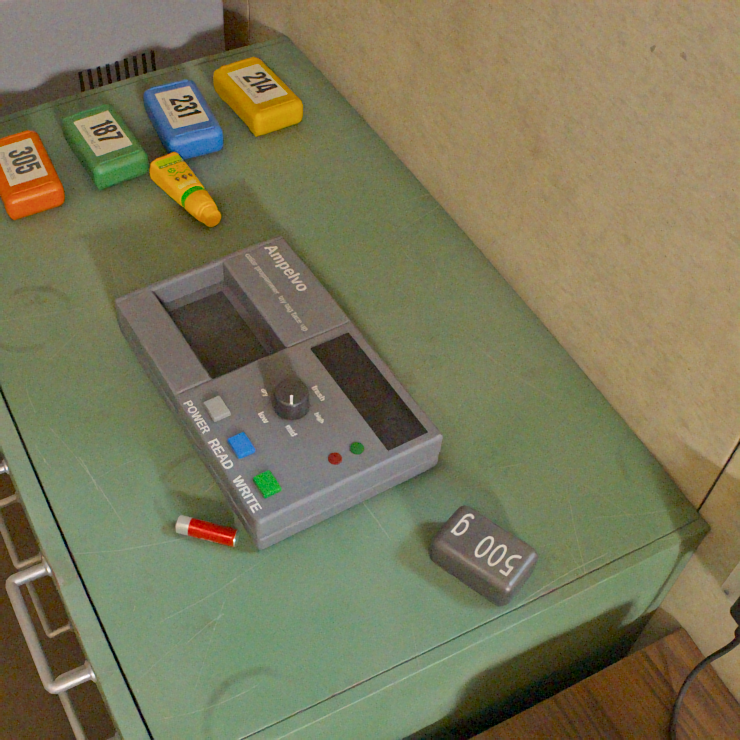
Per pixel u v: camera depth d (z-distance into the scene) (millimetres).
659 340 755
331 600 743
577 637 846
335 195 979
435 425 773
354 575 754
